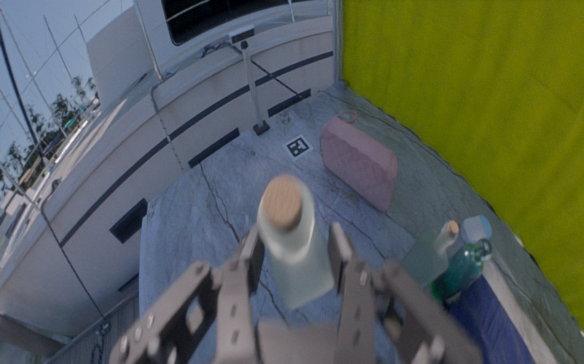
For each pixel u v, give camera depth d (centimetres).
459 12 26.4
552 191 14.2
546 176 15.8
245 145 66.4
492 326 19.1
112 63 182.4
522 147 21.8
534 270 19.1
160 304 5.0
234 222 47.1
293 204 6.8
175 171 118.1
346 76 82.2
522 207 24.3
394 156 34.2
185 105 101.9
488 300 22.6
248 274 8.4
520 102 19.3
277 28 113.7
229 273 7.3
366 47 63.2
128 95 150.4
